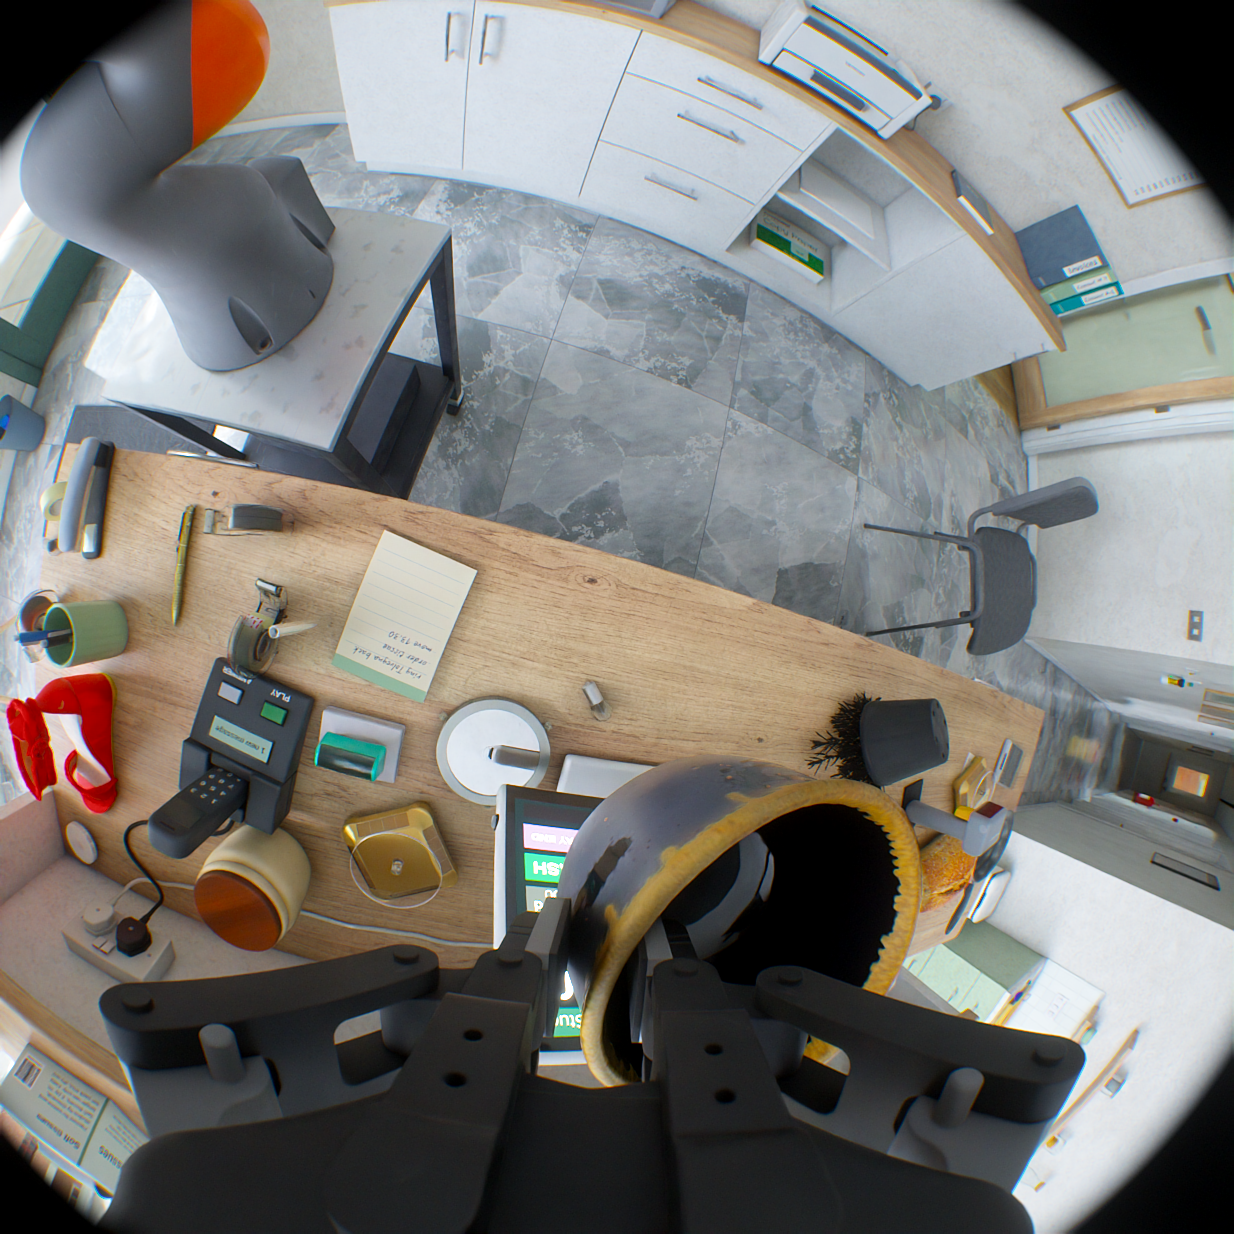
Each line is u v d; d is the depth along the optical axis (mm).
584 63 460
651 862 95
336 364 424
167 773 370
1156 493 928
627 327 1168
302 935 427
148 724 360
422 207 958
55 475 726
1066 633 1524
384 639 419
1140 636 1060
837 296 1166
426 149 772
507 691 462
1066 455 1509
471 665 450
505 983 59
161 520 345
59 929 206
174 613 353
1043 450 1644
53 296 469
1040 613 1709
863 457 1420
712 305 1222
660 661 498
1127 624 1144
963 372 1149
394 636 421
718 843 85
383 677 422
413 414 868
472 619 446
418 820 423
